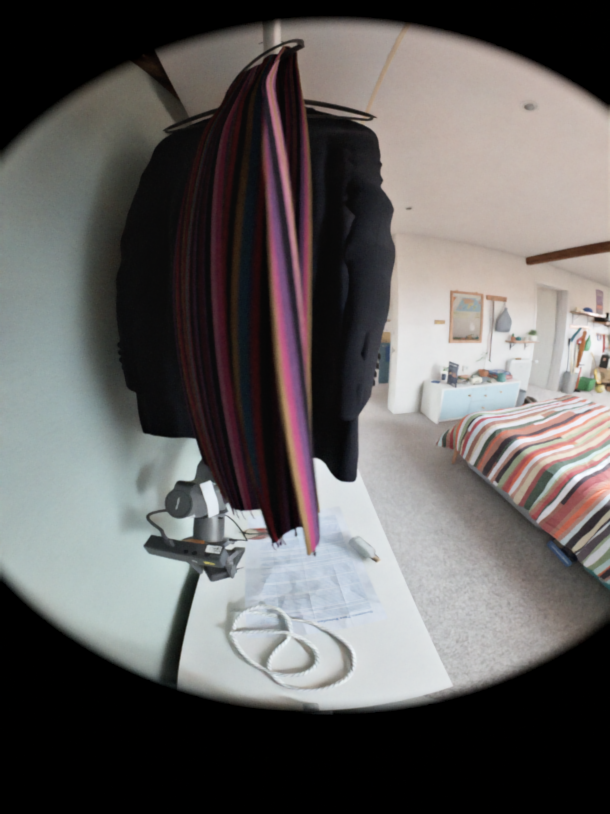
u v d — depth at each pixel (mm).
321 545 485
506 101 271
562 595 292
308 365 167
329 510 629
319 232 261
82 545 149
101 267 276
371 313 264
